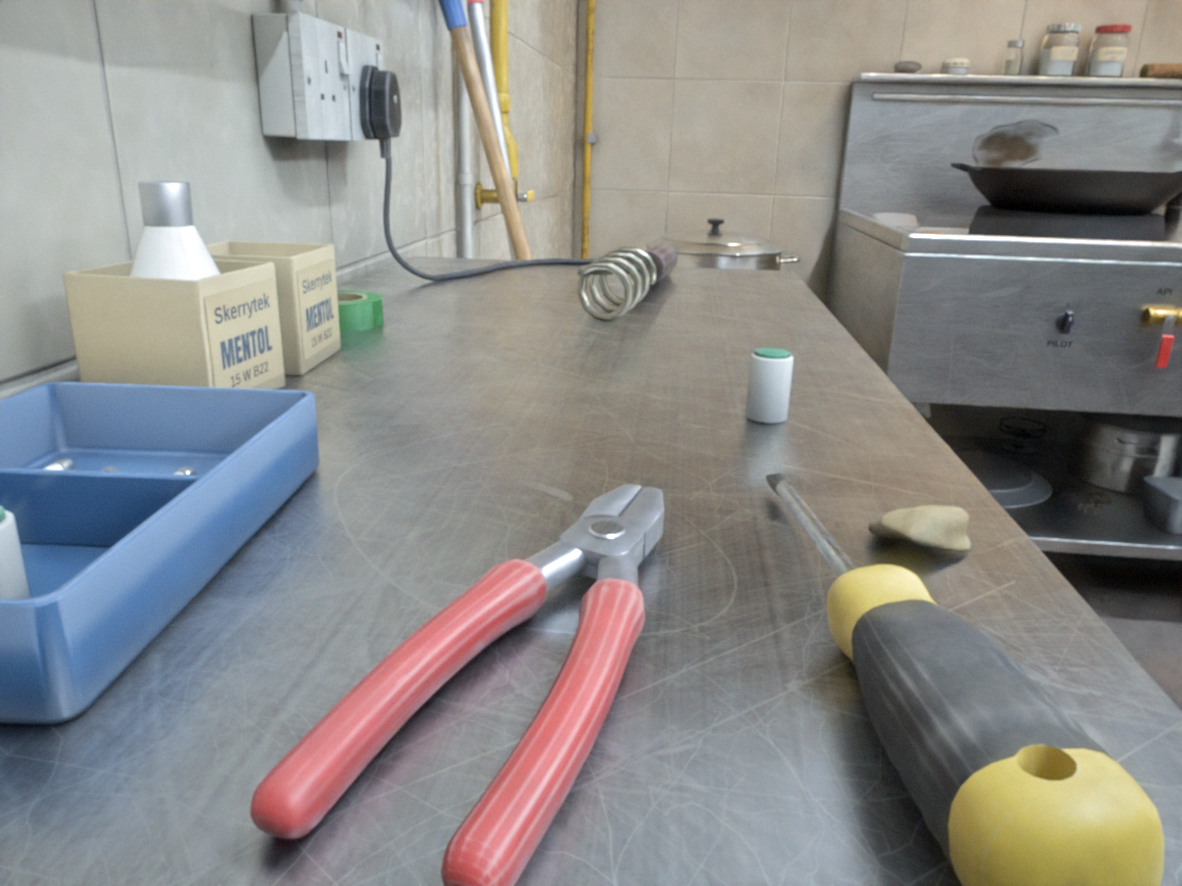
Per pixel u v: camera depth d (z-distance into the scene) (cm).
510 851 14.9
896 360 173.3
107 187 47.8
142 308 39.0
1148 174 167.8
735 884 15.7
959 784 14.8
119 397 34.3
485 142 108.8
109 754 18.5
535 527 30.1
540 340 59.1
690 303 74.9
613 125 243.1
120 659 21.0
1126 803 13.6
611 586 23.0
